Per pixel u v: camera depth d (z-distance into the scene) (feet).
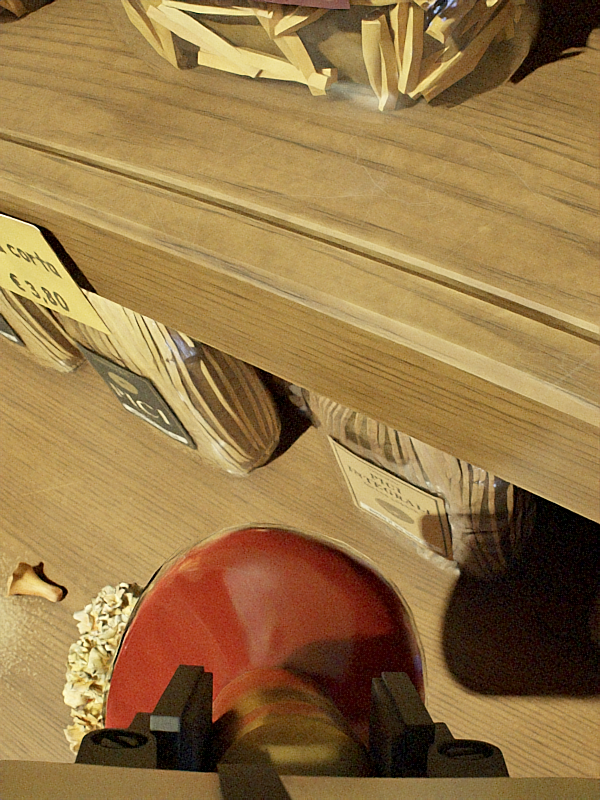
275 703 0.499
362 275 0.573
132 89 0.747
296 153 0.649
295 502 1.748
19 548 1.842
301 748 0.463
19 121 0.768
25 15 0.884
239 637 0.640
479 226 0.572
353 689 0.643
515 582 1.561
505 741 1.420
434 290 0.553
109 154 0.704
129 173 0.696
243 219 0.625
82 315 0.883
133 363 1.475
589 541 1.565
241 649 0.634
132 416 1.950
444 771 0.381
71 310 0.892
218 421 1.586
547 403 0.504
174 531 1.777
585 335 0.523
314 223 0.607
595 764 1.362
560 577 1.545
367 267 0.575
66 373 2.063
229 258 0.609
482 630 1.530
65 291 0.852
